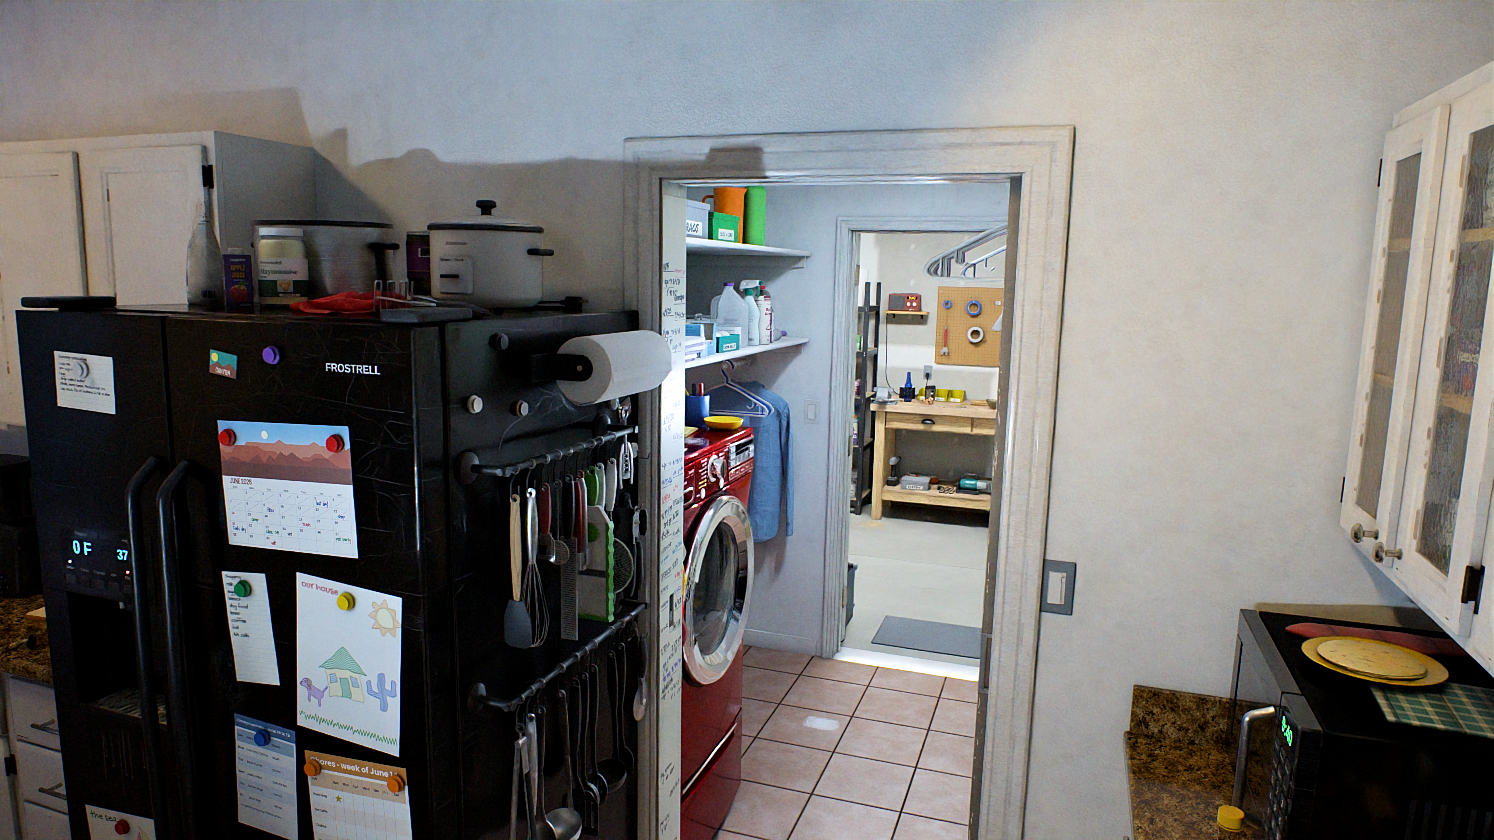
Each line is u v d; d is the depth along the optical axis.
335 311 1.655
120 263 2.251
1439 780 1.240
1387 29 1.599
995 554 2.010
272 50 2.397
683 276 2.236
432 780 1.523
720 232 3.332
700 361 3.091
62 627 1.778
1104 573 1.888
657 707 2.285
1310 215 1.679
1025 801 2.009
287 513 1.540
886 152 1.904
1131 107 1.753
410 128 2.289
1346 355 1.691
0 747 2.216
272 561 1.567
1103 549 1.882
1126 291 1.801
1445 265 1.284
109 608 1.844
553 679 1.876
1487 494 1.131
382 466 1.460
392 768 1.541
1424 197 1.376
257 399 1.528
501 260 1.859
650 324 2.138
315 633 1.556
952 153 1.861
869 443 7.427
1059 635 1.936
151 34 2.527
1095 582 1.897
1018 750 1.981
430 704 1.504
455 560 1.541
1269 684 1.487
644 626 2.251
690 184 2.165
